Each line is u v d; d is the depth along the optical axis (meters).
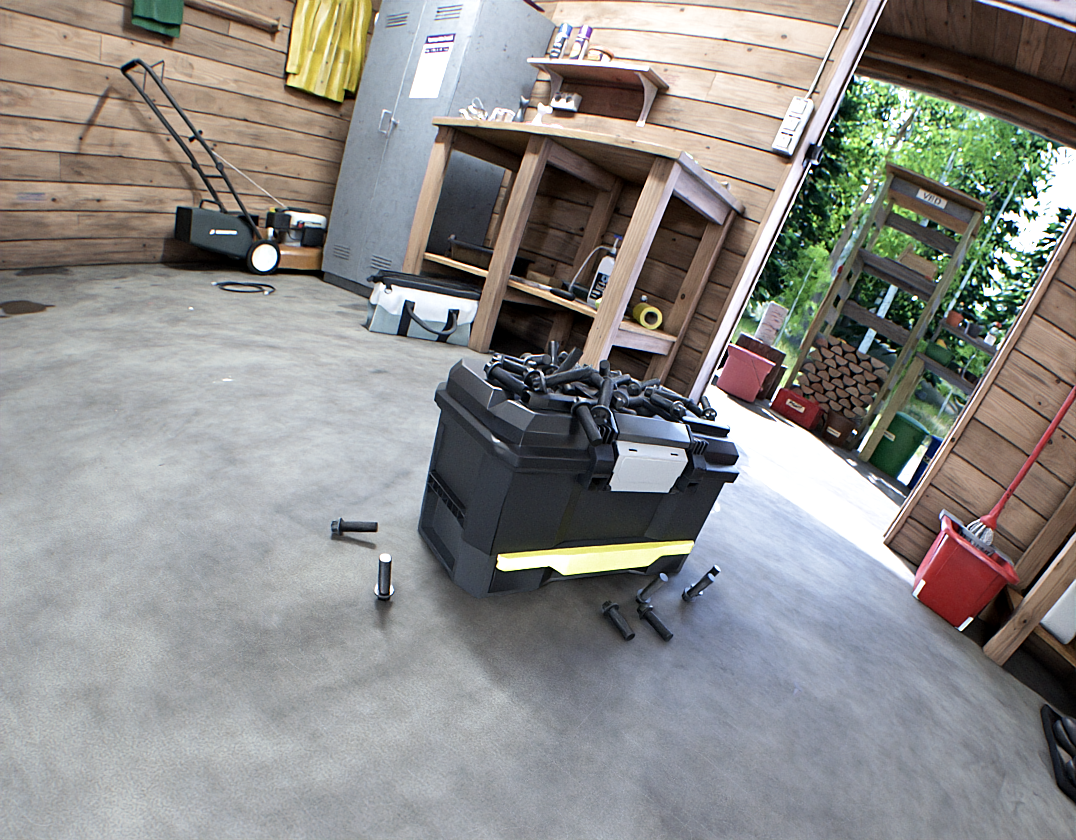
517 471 0.603
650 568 0.935
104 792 0.352
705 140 1.494
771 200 1.488
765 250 1.663
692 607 0.923
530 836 0.497
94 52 1.055
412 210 1.830
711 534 1.207
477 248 1.760
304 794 0.440
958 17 1.161
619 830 0.537
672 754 0.645
